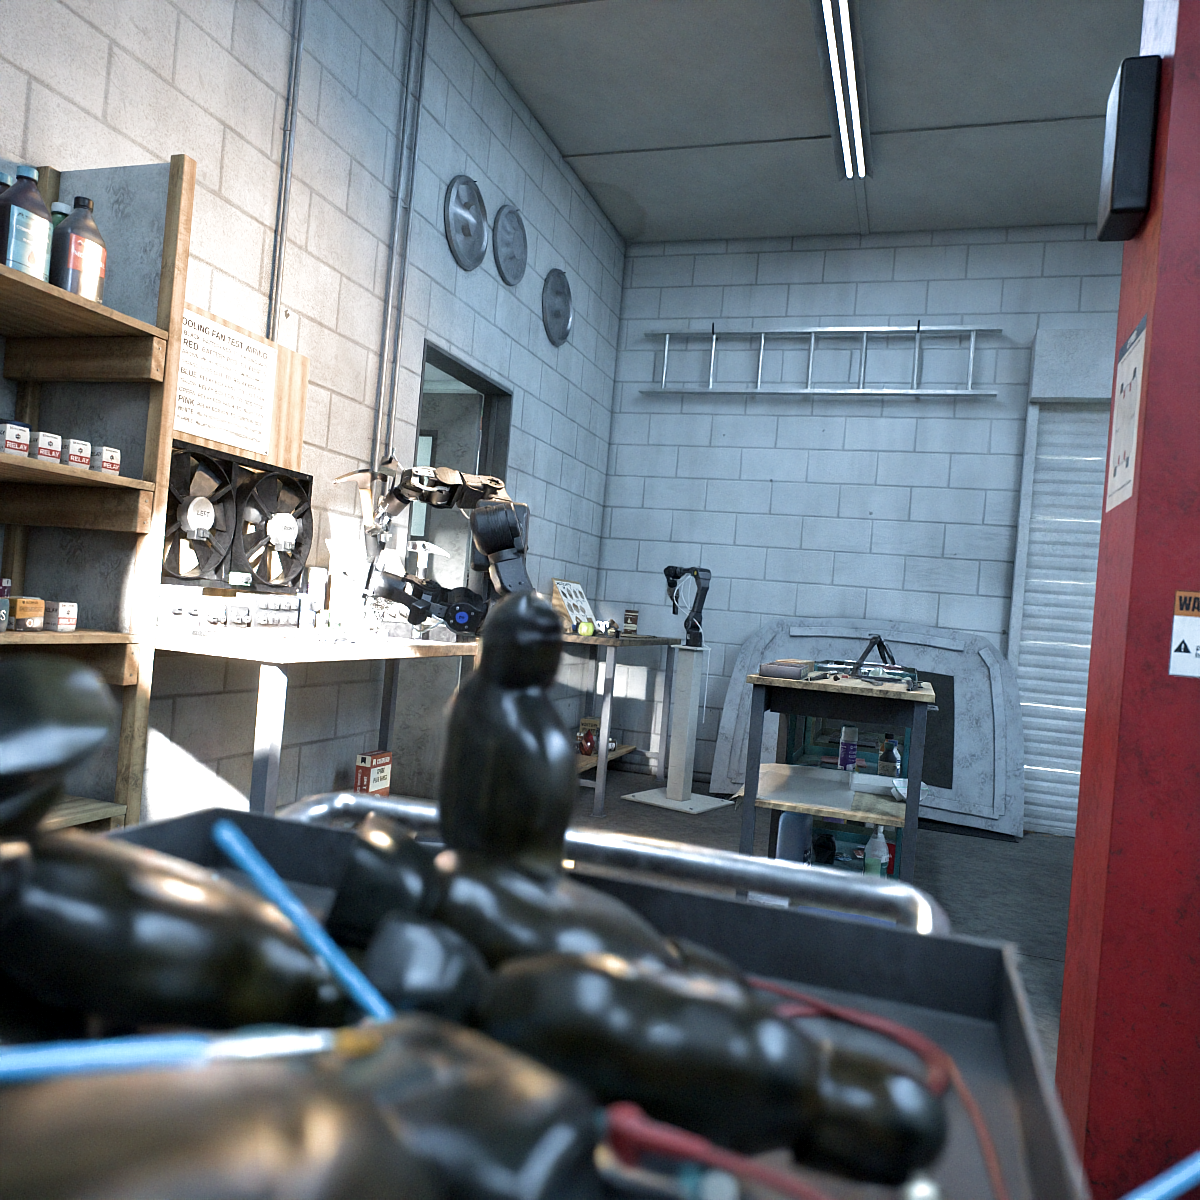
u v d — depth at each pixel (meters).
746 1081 0.289
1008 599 5.392
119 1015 0.311
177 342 2.031
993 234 5.479
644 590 6.065
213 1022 0.340
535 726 0.481
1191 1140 1.303
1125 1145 1.328
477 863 0.419
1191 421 1.331
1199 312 1.332
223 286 2.742
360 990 0.289
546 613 0.489
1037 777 5.249
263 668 2.040
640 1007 0.303
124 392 2.077
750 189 5.252
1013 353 5.425
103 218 2.111
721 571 5.913
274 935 0.356
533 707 0.488
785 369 5.829
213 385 2.543
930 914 0.533
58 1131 0.147
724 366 5.948
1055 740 5.234
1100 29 3.653
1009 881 4.094
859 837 3.988
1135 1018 1.329
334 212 3.210
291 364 2.848
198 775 2.805
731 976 0.428
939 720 5.333
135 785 2.018
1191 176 1.340
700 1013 0.302
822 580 5.719
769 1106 0.292
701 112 4.497
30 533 2.149
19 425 1.932
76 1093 0.162
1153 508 1.342
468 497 2.472
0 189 1.804
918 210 5.334
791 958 0.516
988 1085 0.418
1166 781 1.326
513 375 4.682
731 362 5.935
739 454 5.902
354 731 3.581
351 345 3.366
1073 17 3.597
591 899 0.422
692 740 5.238
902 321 5.622
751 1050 0.292
